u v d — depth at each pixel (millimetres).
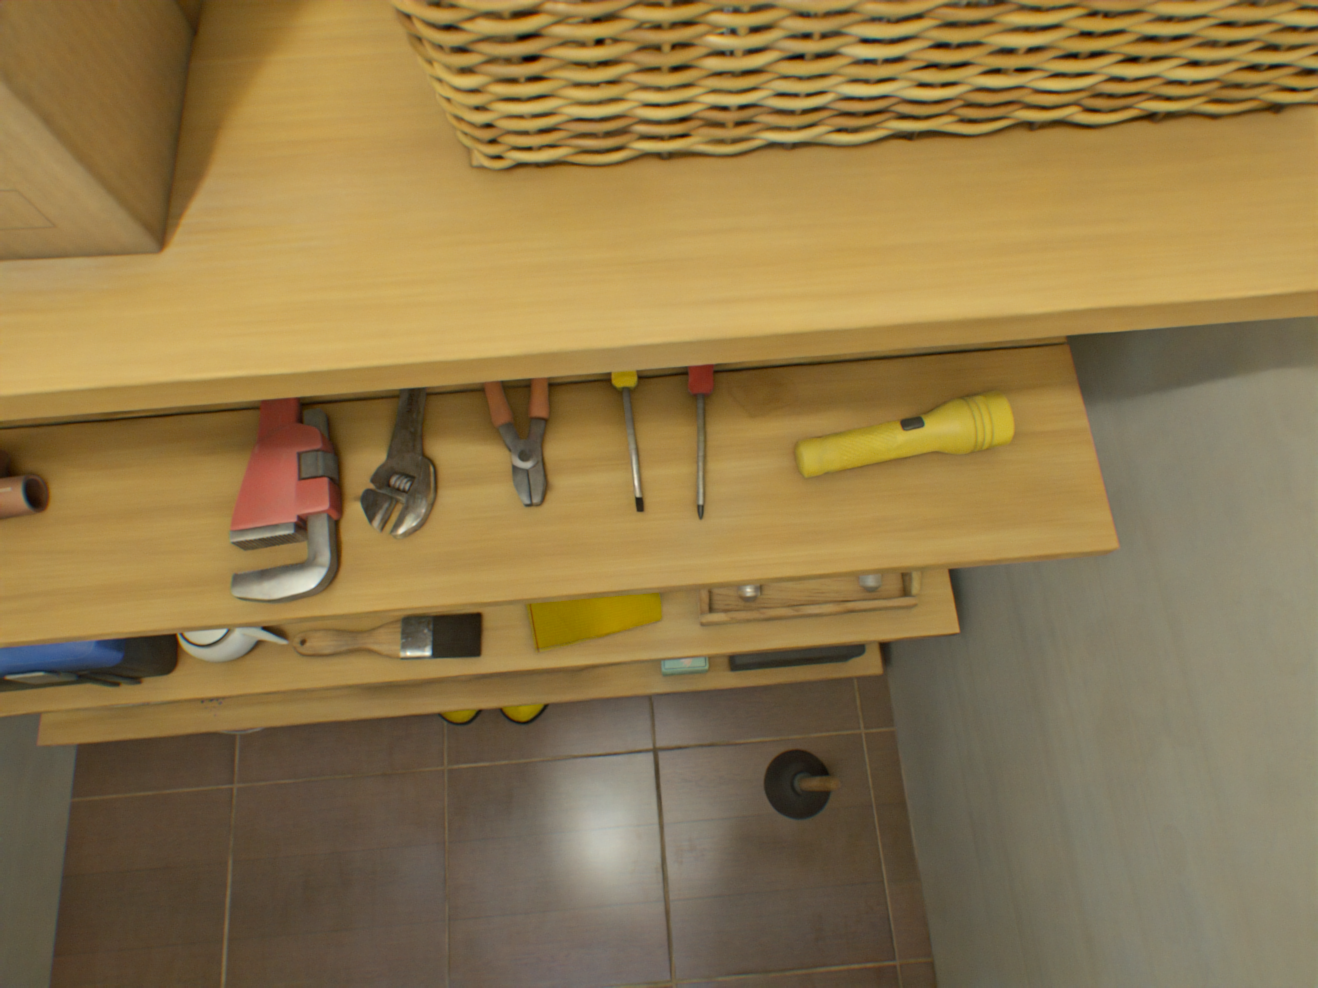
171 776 1849
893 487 714
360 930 1755
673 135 331
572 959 1736
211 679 1068
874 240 323
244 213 329
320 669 1071
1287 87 336
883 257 321
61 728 1442
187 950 1747
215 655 1022
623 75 283
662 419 735
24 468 727
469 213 328
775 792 1779
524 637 1080
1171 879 881
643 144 320
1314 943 691
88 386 309
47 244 314
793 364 752
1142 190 329
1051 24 274
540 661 1071
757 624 1083
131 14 309
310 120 342
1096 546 698
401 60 350
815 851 1792
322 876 1787
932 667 1587
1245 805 759
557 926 1754
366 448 729
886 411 735
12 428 744
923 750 1684
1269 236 322
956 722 1483
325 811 1825
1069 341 997
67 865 1797
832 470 701
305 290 319
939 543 700
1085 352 964
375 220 328
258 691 1064
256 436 733
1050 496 711
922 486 714
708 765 1846
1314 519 655
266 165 336
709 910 1761
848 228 325
